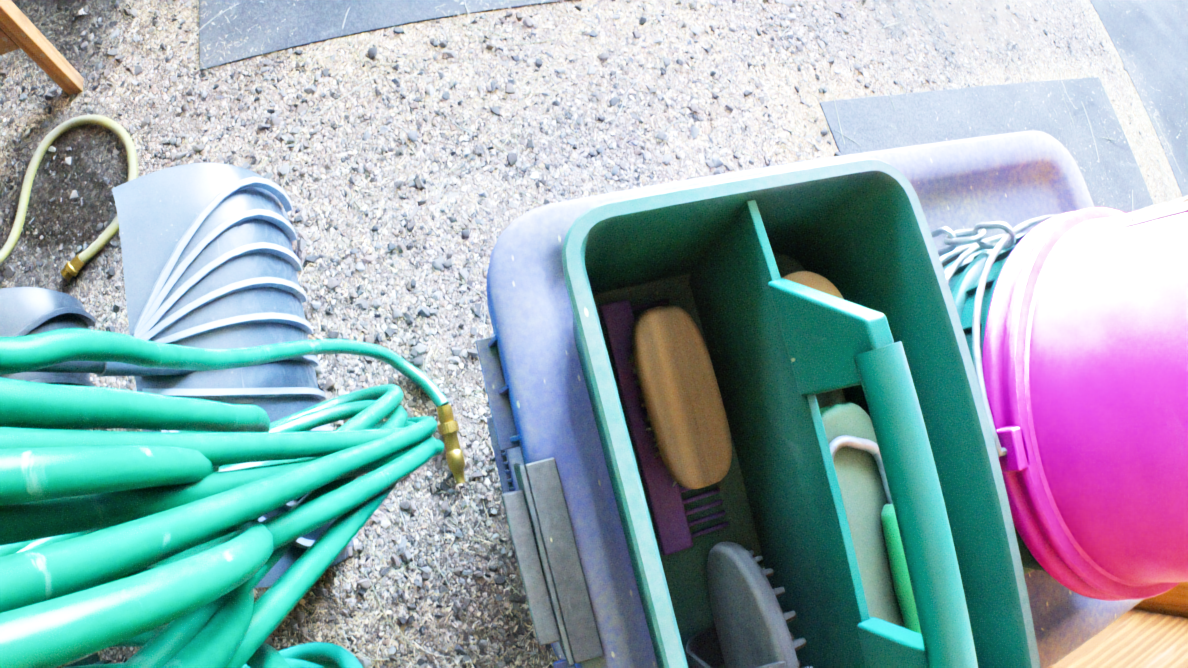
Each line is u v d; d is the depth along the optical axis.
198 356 0.599
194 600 0.238
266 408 0.868
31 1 1.195
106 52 1.196
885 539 0.345
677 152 1.316
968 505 0.331
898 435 0.236
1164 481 0.242
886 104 1.435
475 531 1.086
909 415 0.236
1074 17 1.683
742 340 0.377
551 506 0.380
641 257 0.380
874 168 0.347
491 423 0.794
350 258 1.170
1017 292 0.345
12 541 0.214
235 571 0.278
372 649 1.009
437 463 1.102
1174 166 1.603
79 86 1.149
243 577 0.288
